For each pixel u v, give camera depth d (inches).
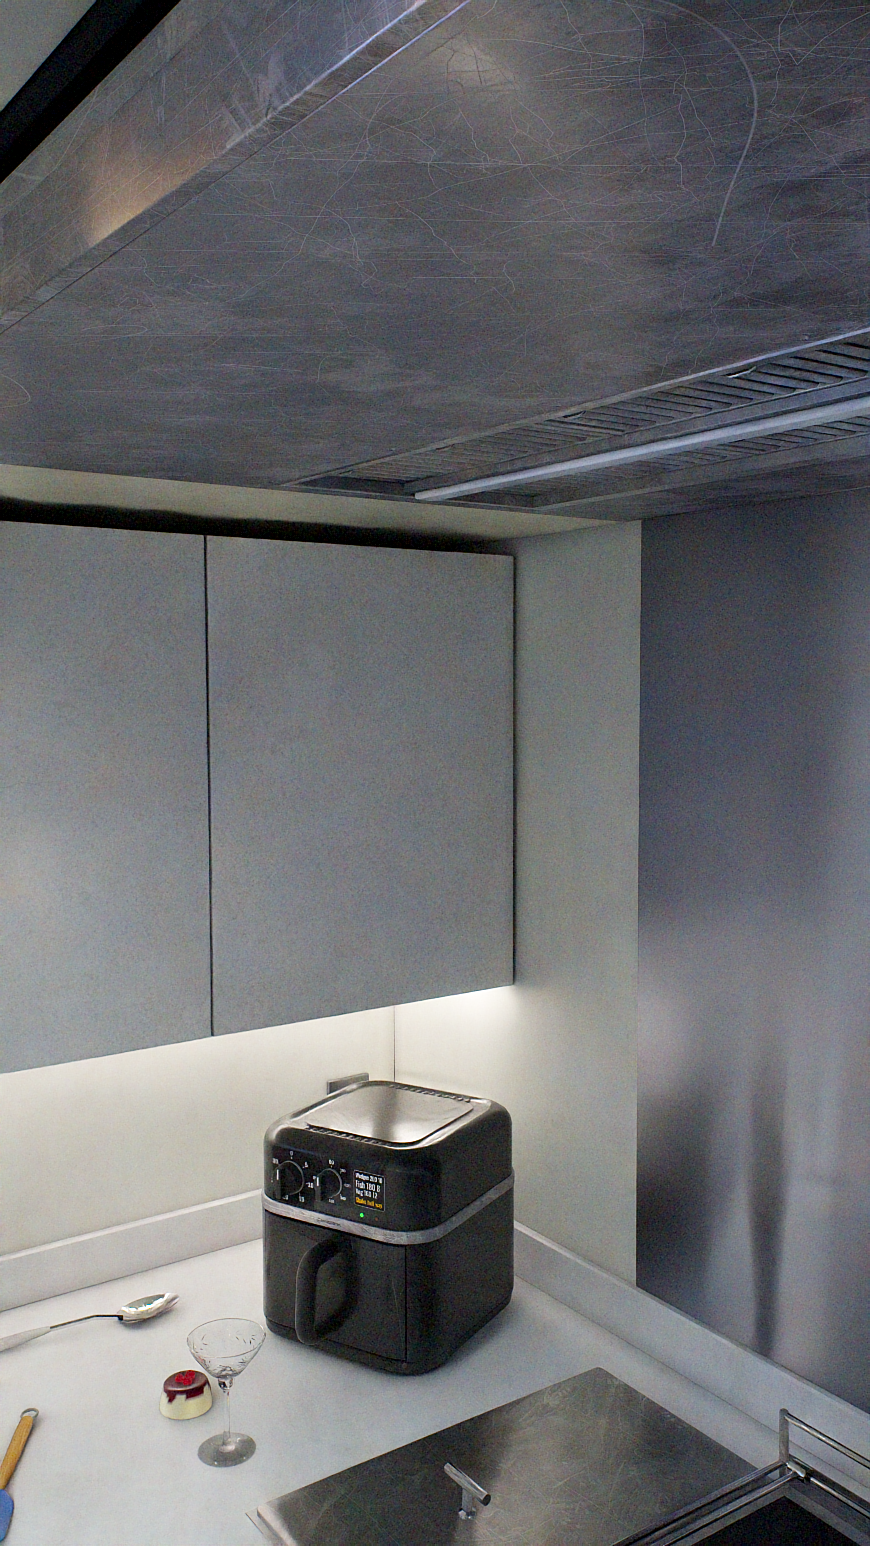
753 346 34.04
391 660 74.77
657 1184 71.76
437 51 18.13
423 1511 58.59
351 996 74.50
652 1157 71.99
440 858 77.54
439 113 20.07
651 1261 72.43
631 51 18.16
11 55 27.17
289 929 71.94
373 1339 70.16
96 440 47.10
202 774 68.44
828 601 60.82
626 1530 57.27
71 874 64.73
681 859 69.18
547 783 78.17
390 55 18.30
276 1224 73.13
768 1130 65.15
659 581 69.64
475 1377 70.13
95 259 26.96
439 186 22.98
